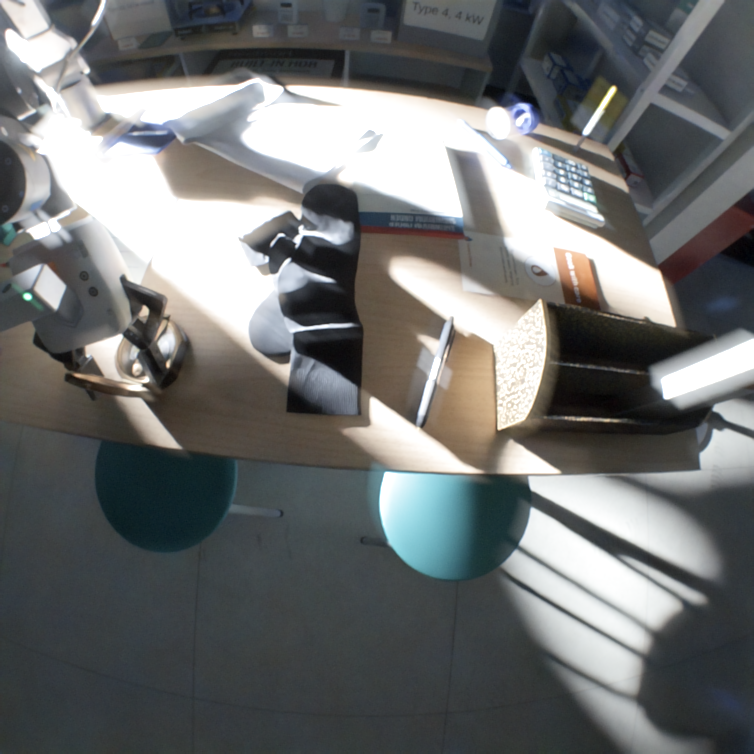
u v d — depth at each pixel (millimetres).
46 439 1004
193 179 451
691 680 870
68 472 981
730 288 1514
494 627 943
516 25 1317
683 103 587
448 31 1144
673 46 469
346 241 420
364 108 528
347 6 1200
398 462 352
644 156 980
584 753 789
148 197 437
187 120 469
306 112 511
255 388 364
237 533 985
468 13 1052
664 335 320
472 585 984
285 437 352
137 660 821
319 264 405
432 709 848
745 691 838
